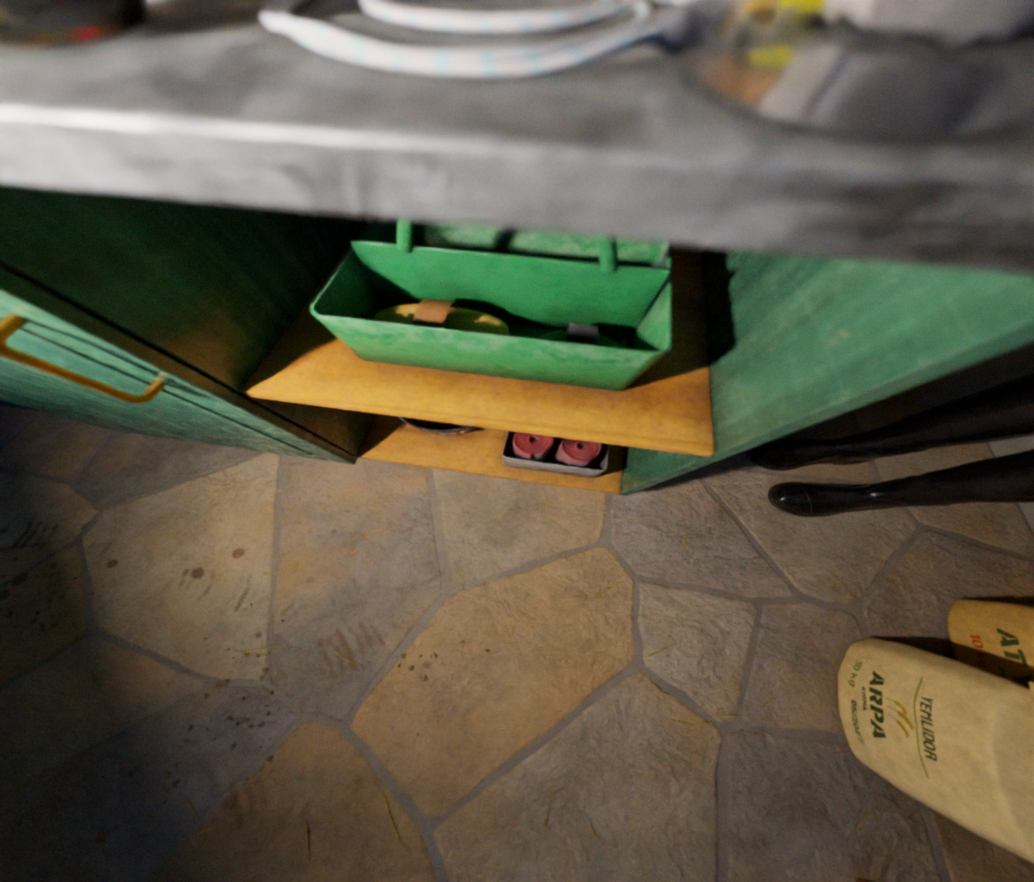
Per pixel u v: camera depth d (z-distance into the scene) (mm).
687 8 112
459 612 703
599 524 791
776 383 316
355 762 591
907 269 217
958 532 785
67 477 845
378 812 562
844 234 103
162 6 157
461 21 135
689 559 754
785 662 662
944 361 189
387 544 768
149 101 105
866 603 714
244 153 106
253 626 689
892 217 96
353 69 118
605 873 530
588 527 787
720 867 534
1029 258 102
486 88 110
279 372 448
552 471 731
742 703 633
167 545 766
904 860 537
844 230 102
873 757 548
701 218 105
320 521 792
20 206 233
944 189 88
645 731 612
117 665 657
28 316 266
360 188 112
